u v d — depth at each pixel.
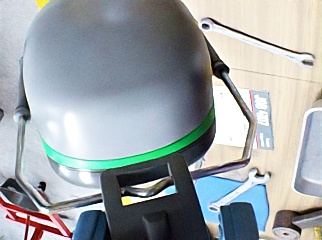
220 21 0.585
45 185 3.868
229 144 0.803
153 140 0.193
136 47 0.191
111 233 0.150
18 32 2.301
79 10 0.205
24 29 2.266
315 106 0.610
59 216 4.498
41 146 3.306
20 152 0.184
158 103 0.185
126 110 0.183
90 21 0.199
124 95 0.182
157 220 0.150
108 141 0.189
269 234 1.059
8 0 2.121
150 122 0.188
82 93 0.183
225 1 0.556
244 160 0.164
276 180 0.854
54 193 4.008
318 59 0.582
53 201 4.190
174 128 0.194
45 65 0.192
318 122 0.660
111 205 0.154
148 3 0.205
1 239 6.322
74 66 0.188
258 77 0.646
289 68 0.613
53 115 0.186
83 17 0.201
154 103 0.184
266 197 0.917
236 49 0.616
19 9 2.151
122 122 0.184
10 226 5.511
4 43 2.416
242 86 0.673
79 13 0.203
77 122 0.184
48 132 0.194
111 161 0.195
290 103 0.669
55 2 0.218
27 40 0.209
